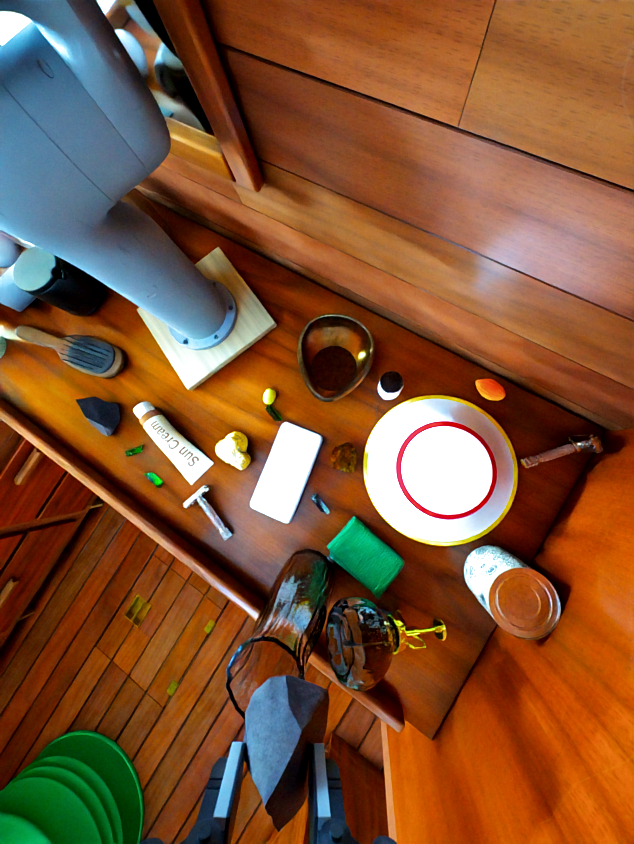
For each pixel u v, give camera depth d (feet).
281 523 1.485
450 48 0.511
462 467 1.260
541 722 0.918
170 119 1.026
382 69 0.592
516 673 1.091
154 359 1.705
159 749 4.120
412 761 1.328
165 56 0.803
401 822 1.198
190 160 1.124
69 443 1.706
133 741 4.179
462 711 1.224
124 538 4.599
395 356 1.521
